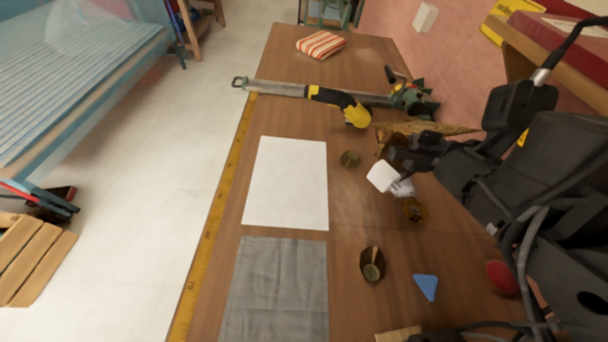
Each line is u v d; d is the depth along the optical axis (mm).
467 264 473
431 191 586
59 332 950
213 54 2576
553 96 186
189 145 1680
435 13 842
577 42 292
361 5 1281
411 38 1034
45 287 1041
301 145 637
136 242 1209
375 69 985
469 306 421
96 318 992
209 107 1980
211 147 1692
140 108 1872
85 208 1294
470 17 676
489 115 204
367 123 664
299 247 454
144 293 1070
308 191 542
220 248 436
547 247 138
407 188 583
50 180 1378
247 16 3420
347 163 593
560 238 139
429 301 419
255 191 525
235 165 566
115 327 981
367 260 443
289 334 363
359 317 390
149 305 1043
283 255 441
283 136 653
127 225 1260
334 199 537
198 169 1553
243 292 393
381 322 389
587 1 398
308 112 738
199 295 384
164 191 1418
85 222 1245
